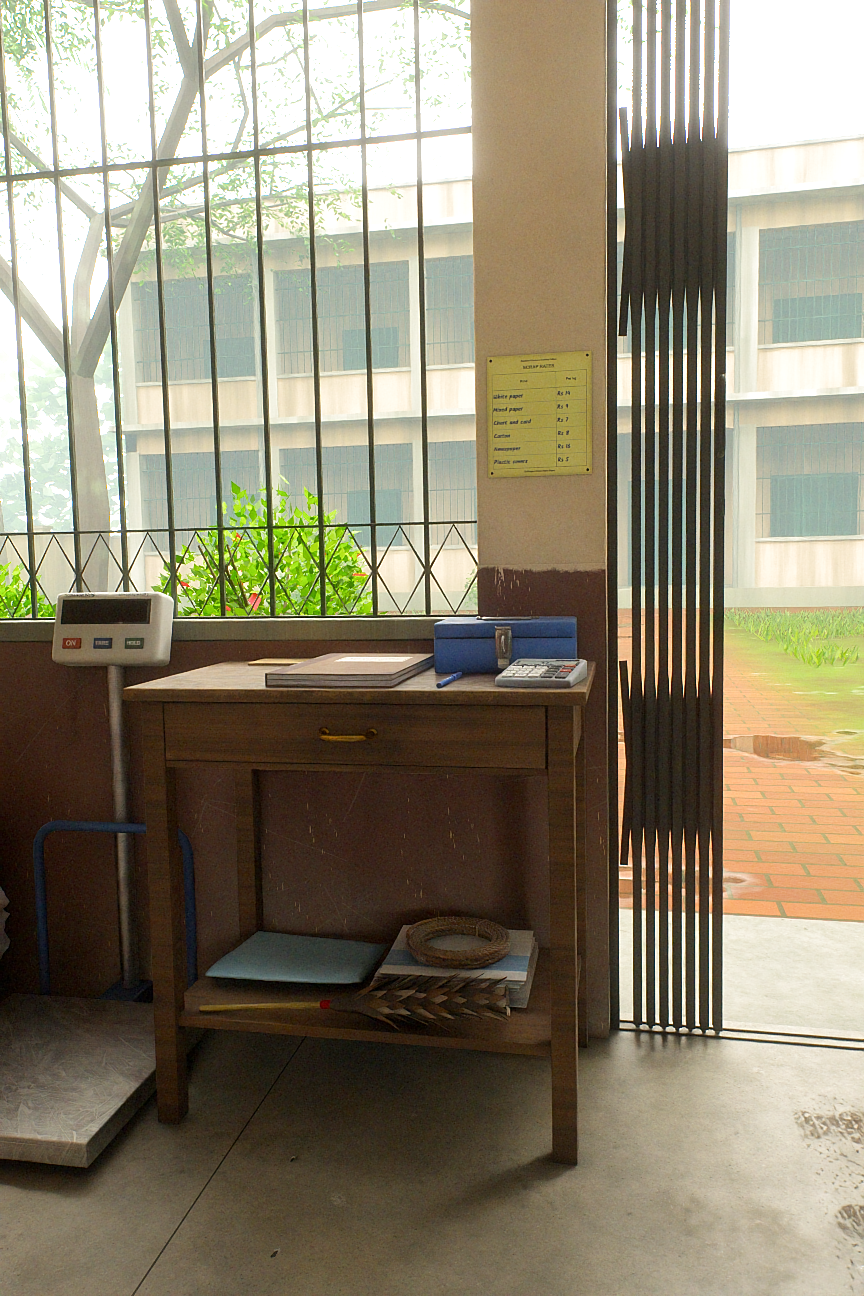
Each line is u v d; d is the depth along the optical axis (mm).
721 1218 1422
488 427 1888
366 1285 1304
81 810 2140
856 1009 2063
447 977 1611
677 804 1925
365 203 1956
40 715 2140
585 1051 1901
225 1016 1671
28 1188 1523
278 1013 1677
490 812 1956
